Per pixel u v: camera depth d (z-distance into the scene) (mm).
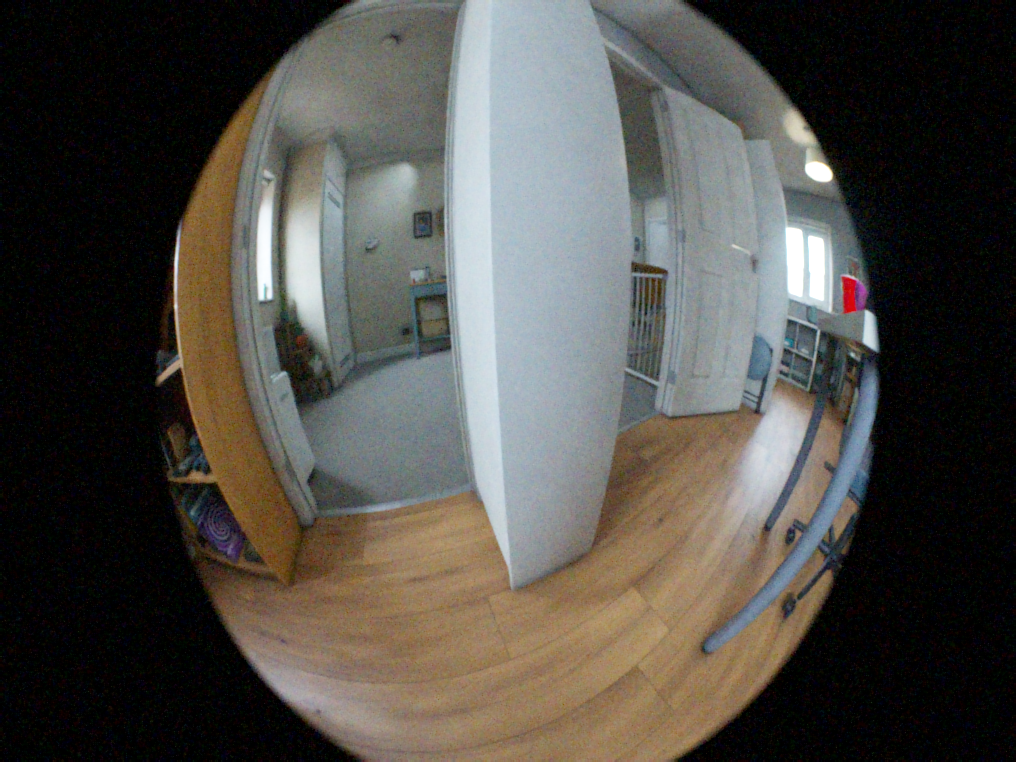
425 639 378
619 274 378
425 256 2662
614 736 127
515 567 496
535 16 147
